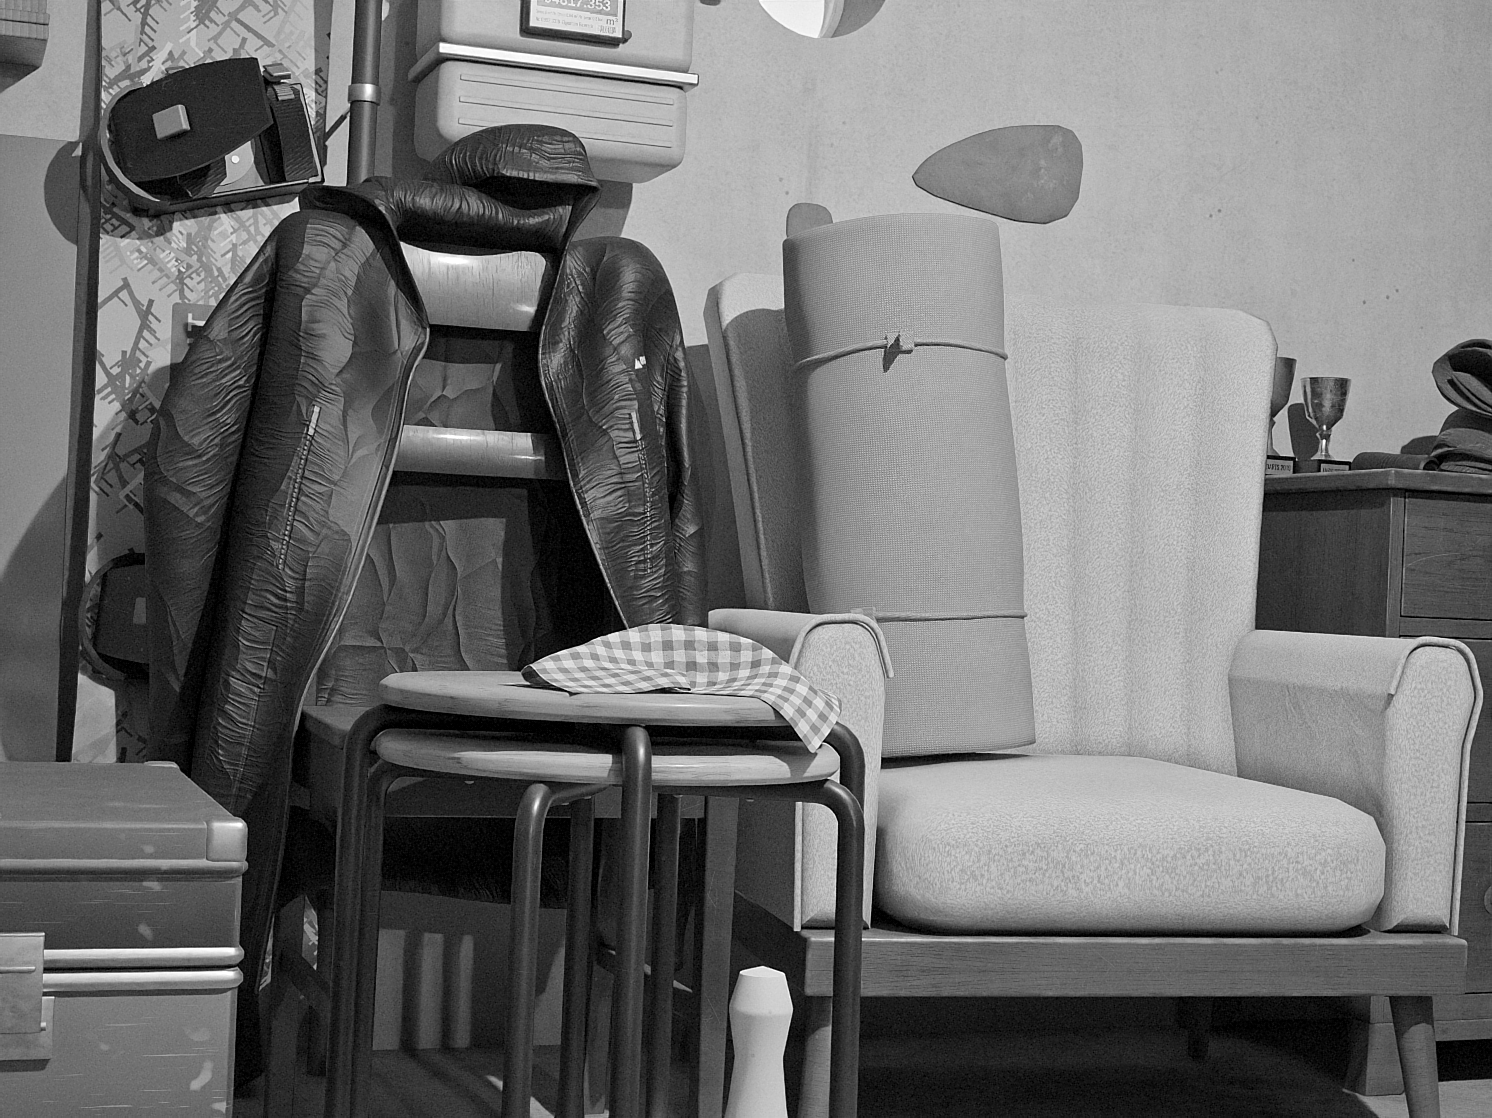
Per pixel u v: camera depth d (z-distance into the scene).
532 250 2.529
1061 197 3.101
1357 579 2.821
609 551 2.399
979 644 2.469
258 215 2.671
